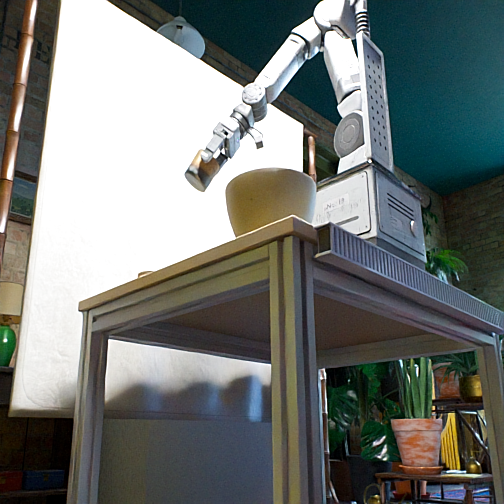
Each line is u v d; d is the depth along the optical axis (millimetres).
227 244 819
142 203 1468
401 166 6795
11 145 1233
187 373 1458
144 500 1750
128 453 1976
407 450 3027
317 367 1696
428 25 4477
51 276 1237
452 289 1052
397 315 993
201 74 1764
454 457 5582
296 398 667
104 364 1134
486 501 3966
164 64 1650
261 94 1371
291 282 714
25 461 2794
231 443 1970
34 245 1220
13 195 3041
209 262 847
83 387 1100
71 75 1395
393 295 955
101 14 1510
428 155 6534
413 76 5106
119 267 1379
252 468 1992
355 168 1134
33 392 1148
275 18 4395
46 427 2914
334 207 1157
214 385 1519
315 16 1442
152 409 1349
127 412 1296
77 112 1385
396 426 3090
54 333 1212
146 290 989
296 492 638
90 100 1420
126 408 1297
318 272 762
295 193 863
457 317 1114
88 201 1347
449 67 4985
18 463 2767
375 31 4540
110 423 2262
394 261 874
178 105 1662
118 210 1414
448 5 4271
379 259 833
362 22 1247
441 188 7398
